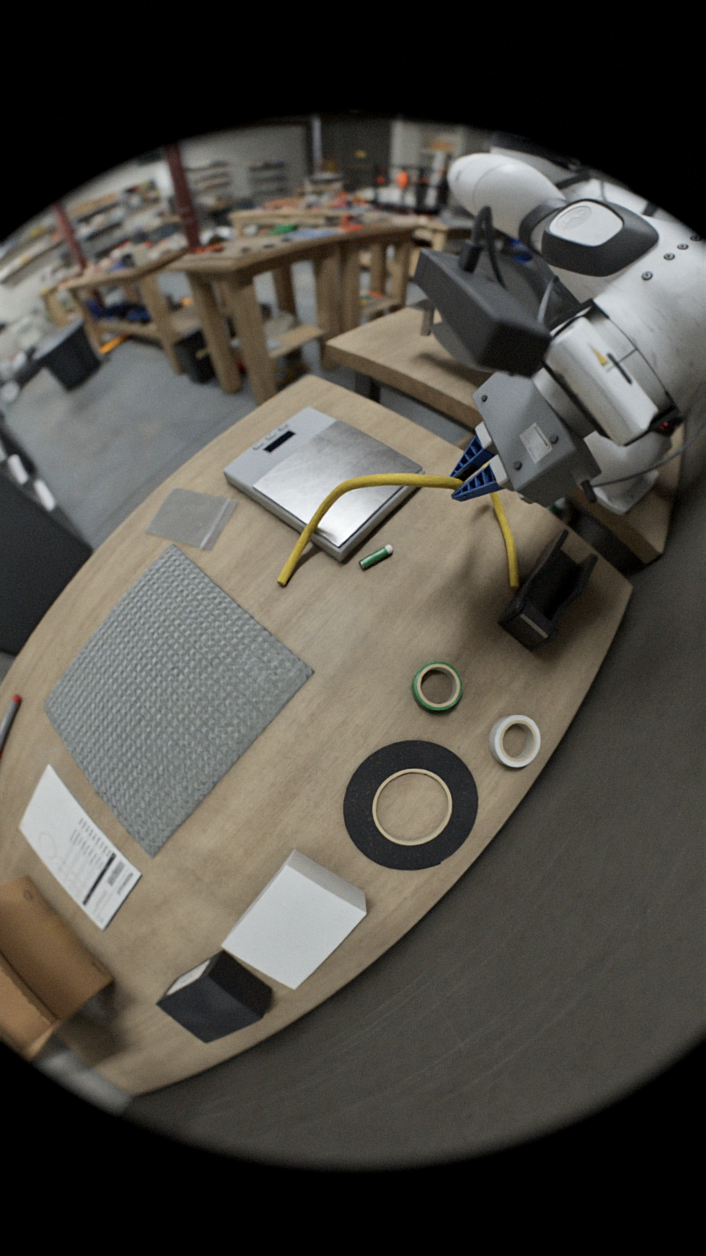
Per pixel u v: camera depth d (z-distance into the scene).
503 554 0.406
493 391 0.212
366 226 0.888
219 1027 0.203
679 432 0.447
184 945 0.281
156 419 1.604
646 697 0.252
